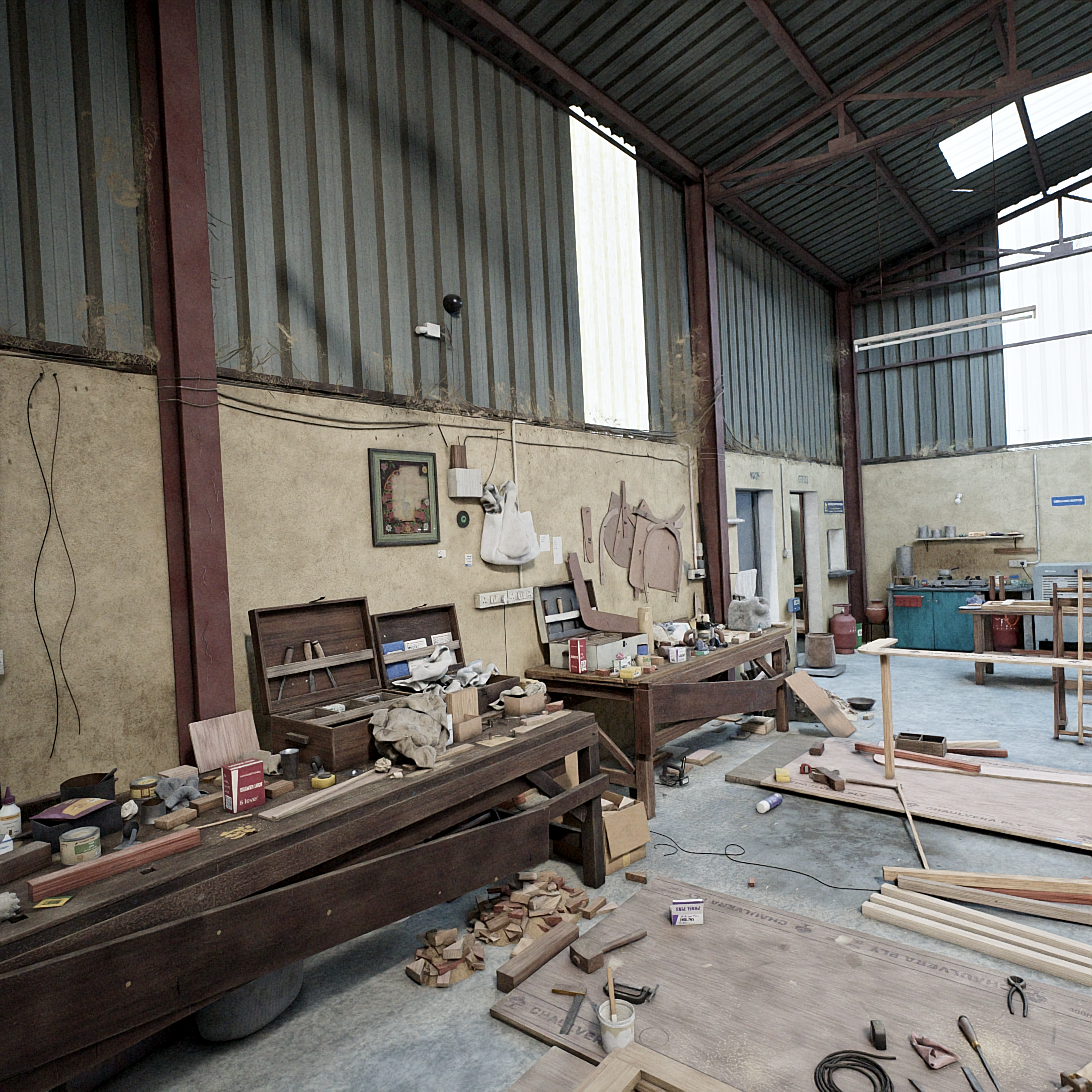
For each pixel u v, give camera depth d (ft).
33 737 8.812
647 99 18.970
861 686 24.654
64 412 9.171
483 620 14.912
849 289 33.270
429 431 13.922
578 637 16.582
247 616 10.971
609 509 18.568
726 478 23.992
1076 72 16.391
